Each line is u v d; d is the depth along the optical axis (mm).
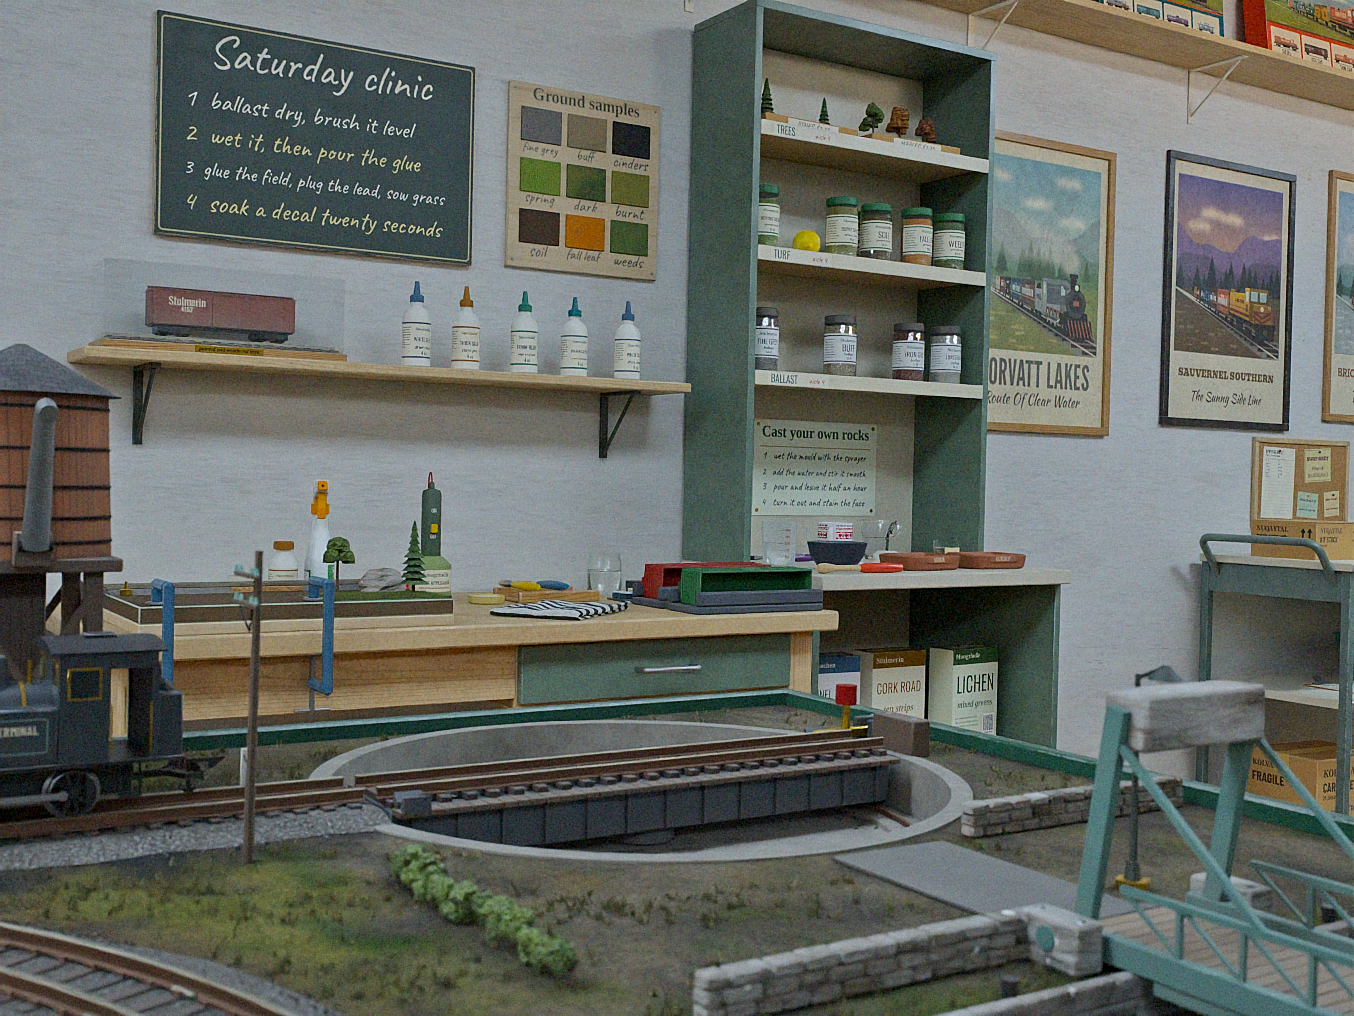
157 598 2089
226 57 2681
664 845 928
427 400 2926
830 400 3438
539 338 3055
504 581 2841
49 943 558
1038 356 3820
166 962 554
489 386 2998
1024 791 928
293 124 2750
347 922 629
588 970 575
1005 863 744
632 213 3152
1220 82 4028
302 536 2799
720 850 919
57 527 833
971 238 3417
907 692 3146
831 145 3128
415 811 816
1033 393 3814
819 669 2994
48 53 2537
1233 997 538
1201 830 834
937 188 3517
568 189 3064
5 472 819
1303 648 4460
